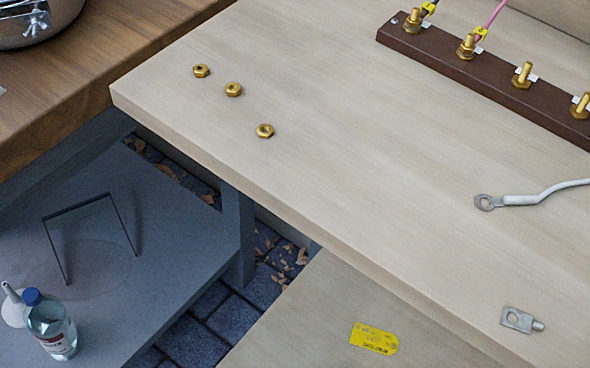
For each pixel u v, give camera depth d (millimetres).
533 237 312
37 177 567
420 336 798
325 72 394
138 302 1042
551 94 377
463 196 329
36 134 498
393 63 404
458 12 453
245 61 397
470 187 334
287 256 1335
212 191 1441
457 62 392
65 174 667
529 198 324
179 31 592
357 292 840
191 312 1234
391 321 812
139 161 1264
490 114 376
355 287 846
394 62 405
